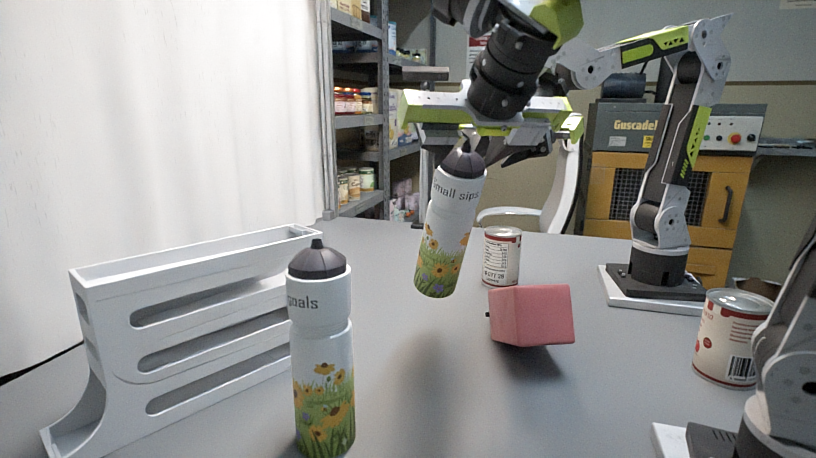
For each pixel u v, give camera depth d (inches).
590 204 91.38
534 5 14.81
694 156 30.23
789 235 104.21
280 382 22.84
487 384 22.87
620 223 90.80
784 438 13.73
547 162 114.33
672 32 27.00
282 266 22.36
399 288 34.55
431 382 22.97
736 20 96.15
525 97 16.27
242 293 22.93
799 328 12.94
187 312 20.97
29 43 22.87
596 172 89.43
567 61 25.40
